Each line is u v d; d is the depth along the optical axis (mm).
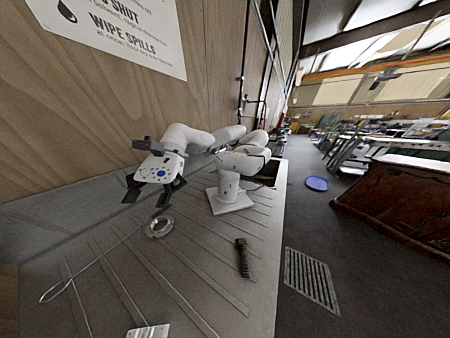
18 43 230
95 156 381
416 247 936
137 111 442
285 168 877
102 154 394
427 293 712
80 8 274
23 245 290
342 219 1242
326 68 6435
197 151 387
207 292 247
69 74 290
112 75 355
